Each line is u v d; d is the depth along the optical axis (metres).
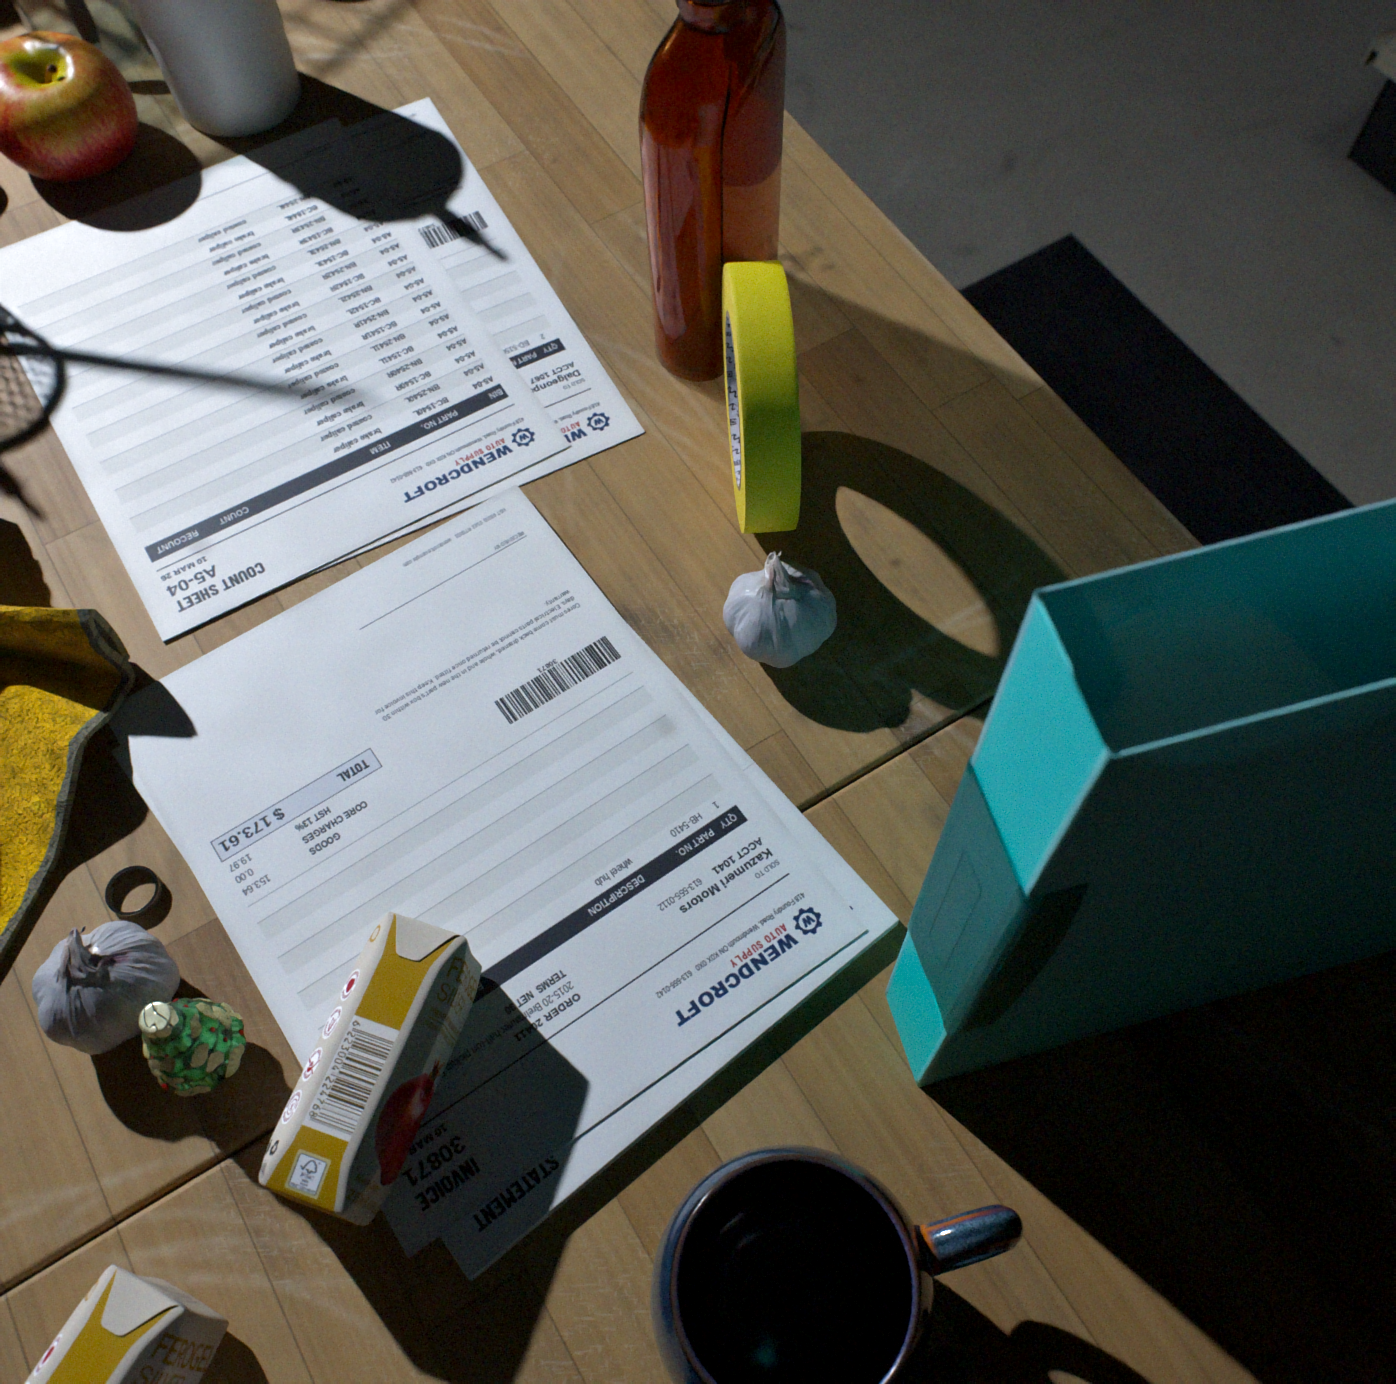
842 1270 0.508
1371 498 1.830
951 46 2.251
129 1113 0.548
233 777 0.606
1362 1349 0.505
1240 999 0.563
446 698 0.623
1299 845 0.372
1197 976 0.502
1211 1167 0.533
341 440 0.699
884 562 0.663
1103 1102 0.545
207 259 0.757
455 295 0.743
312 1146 0.489
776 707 0.627
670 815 0.595
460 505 0.681
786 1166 0.503
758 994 0.558
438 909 0.577
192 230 0.767
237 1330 0.512
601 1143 0.533
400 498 0.682
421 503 0.681
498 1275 0.519
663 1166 0.536
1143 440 1.870
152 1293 0.477
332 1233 0.526
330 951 0.569
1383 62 1.992
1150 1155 0.535
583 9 0.852
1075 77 2.213
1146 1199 0.528
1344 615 0.346
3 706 0.610
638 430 0.701
